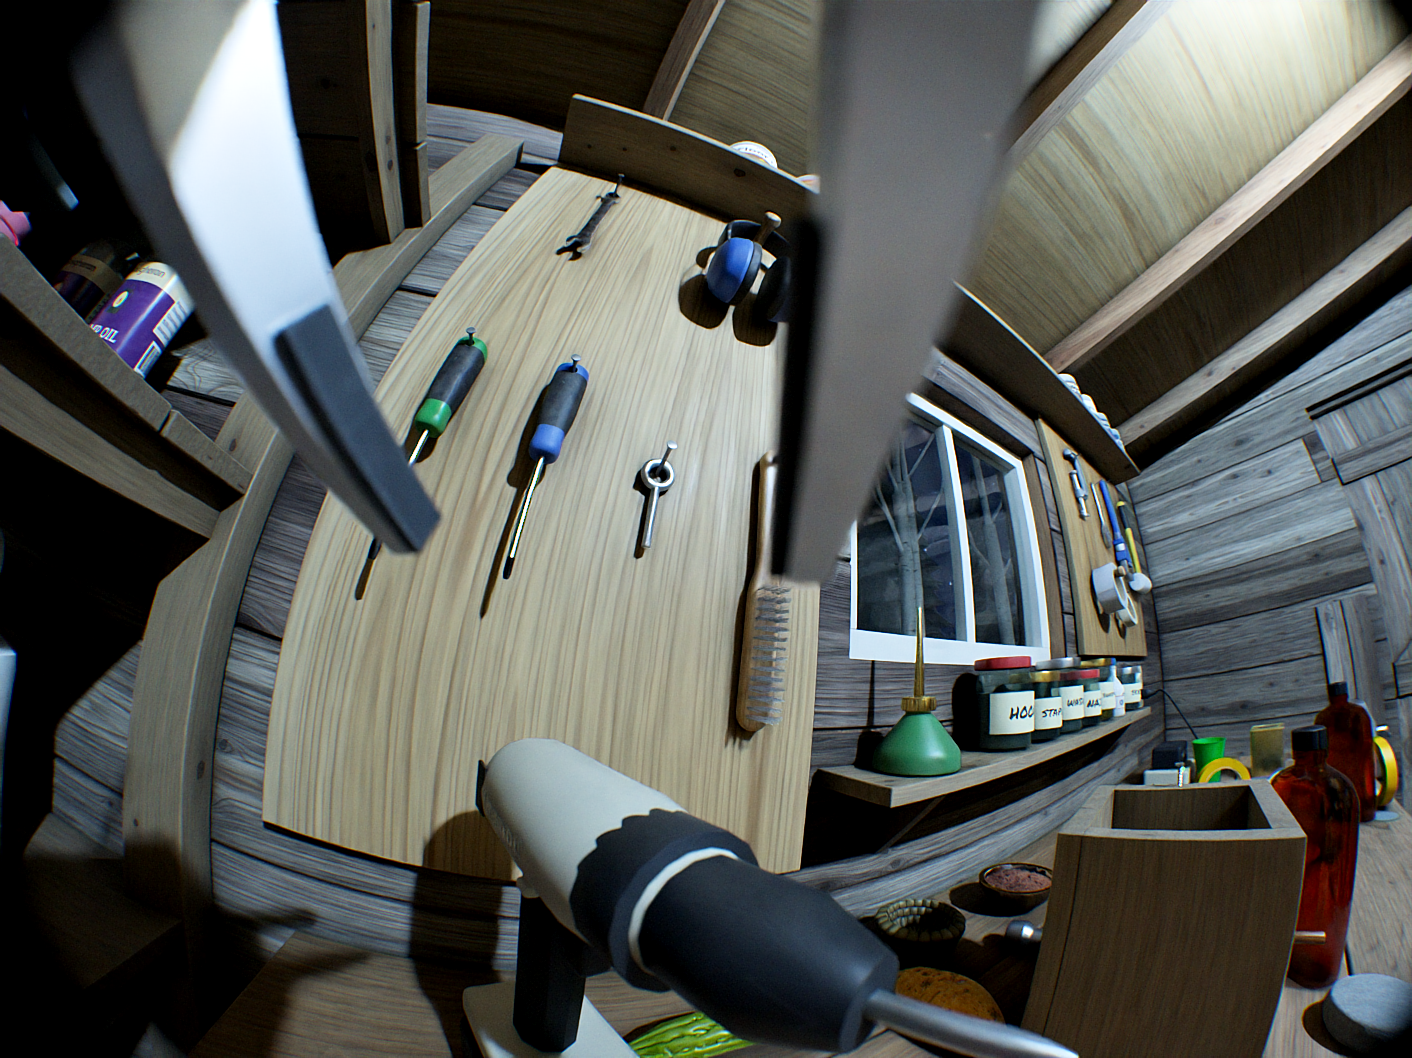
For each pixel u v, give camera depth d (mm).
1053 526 773
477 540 285
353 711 202
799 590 400
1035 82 389
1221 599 898
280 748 162
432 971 150
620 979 208
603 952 66
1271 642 688
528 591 292
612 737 285
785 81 481
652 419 387
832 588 443
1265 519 779
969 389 760
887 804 275
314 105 141
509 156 398
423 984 133
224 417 201
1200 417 1046
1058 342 929
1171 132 356
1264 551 770
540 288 375
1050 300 820
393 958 144
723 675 340
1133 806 191
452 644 254
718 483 397
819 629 420
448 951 173
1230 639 833
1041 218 638
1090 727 491
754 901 67
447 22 294
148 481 95
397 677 227
